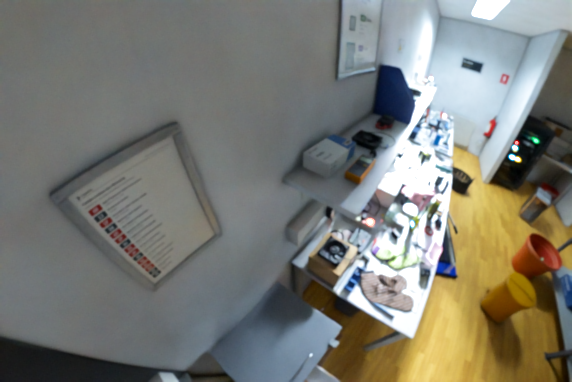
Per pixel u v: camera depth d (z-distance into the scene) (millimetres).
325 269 903
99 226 254
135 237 323
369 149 819
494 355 1014
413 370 1095
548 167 2413
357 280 971
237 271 693
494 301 1232
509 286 1114
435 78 3292
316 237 1189
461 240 1960
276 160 613
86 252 247
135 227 317
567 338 785
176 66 268
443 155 2044
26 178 145
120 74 204
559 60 1567
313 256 929
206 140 387
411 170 1306
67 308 227
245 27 325
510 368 898
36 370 172
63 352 221
